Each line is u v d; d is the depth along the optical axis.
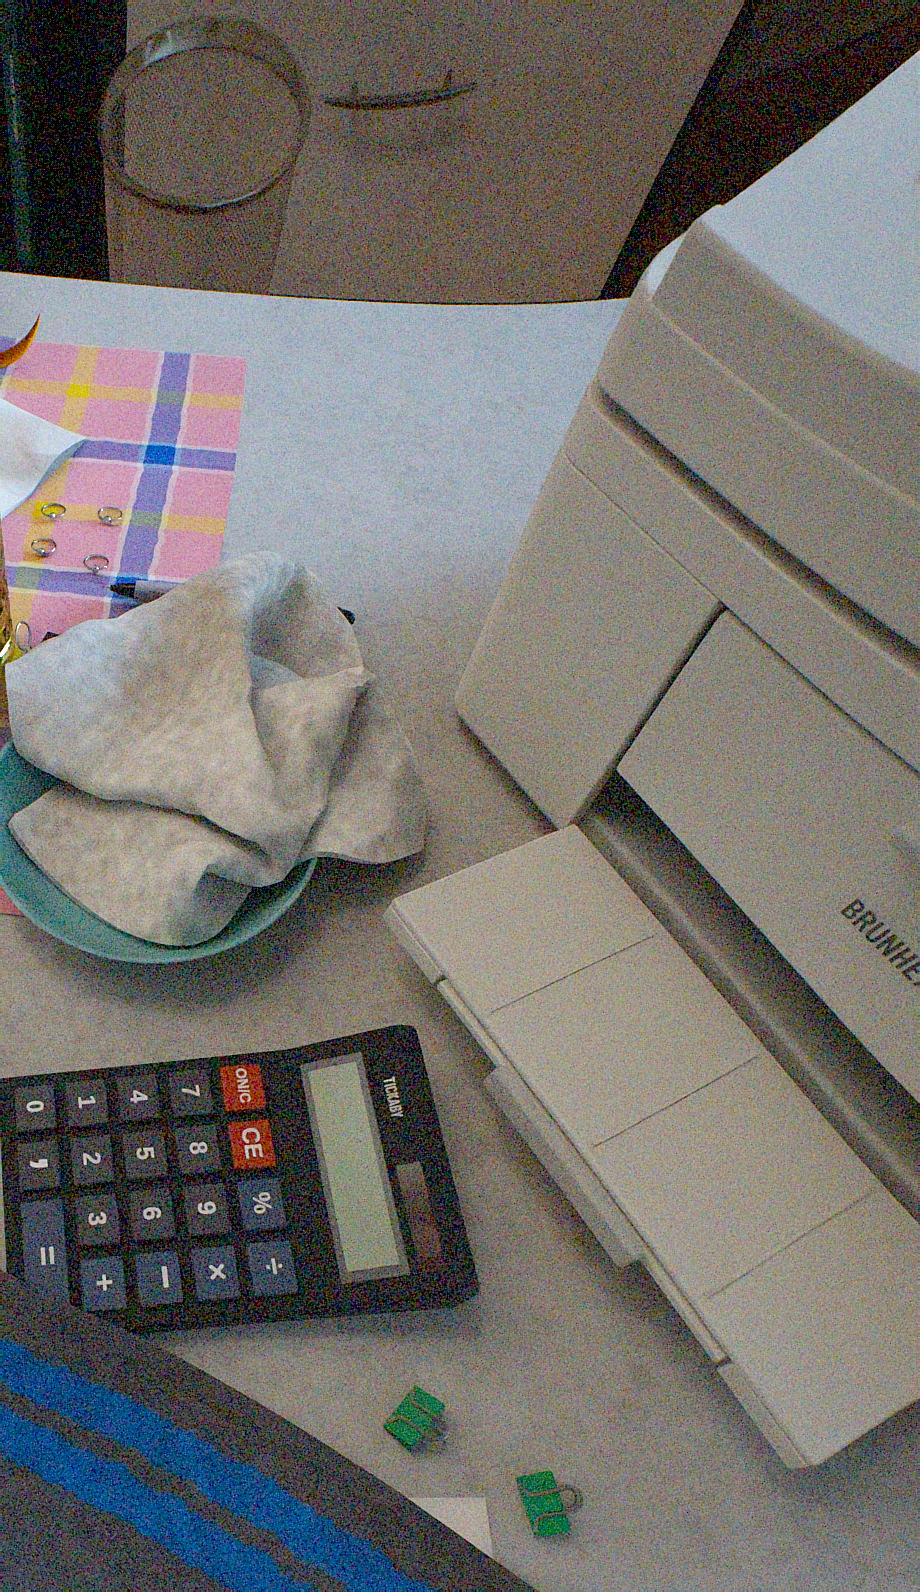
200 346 0.568
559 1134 0.342
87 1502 0.321
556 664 0.376
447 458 0.528
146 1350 0.332
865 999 0.320
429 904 0.374
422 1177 0.339
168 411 0.543
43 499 0.514
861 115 0.307
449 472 0.523
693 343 0.288
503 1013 0.355
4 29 1.596
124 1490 0.322
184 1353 0.344
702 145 1.892
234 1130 0.357
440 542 0.502
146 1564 0.314
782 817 0.318
